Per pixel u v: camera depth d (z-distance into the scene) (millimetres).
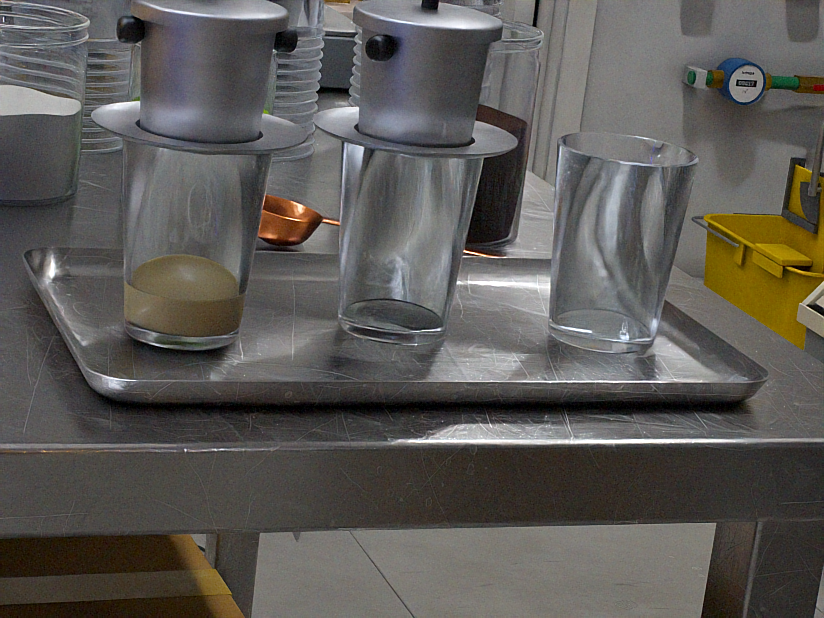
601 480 918
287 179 1314
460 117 971
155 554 1727
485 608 2889
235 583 1926
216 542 1910
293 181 1311
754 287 3710
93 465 840
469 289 1109
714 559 1028
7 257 1078
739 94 3930
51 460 834
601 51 3891
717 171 4045
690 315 1121
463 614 2862
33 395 886
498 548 3097
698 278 4083
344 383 904
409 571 2979
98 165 1292
